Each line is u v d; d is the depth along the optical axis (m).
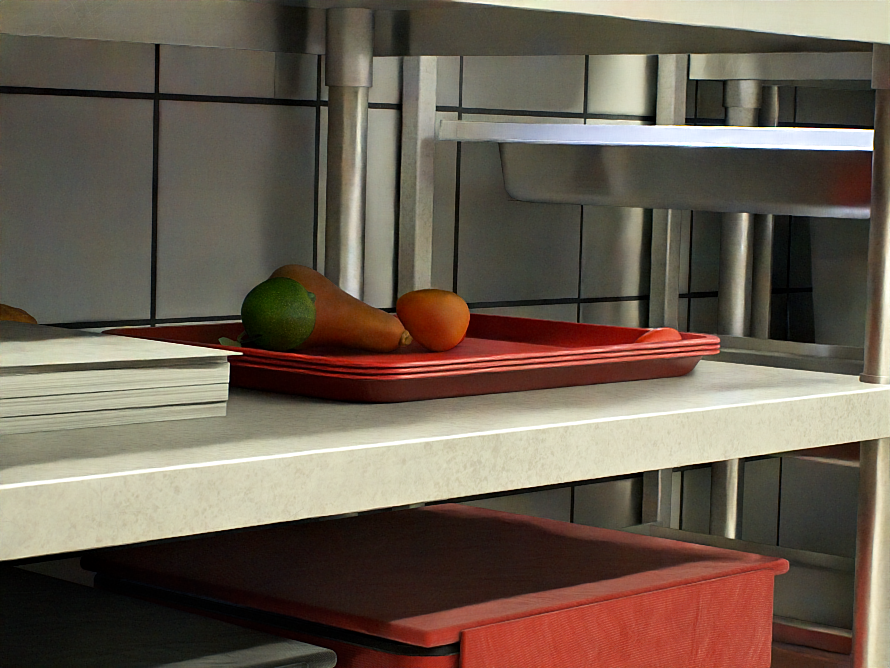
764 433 1.620
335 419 1.442
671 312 2.589
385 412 1.487
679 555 1.812
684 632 1.705
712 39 1.931
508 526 1.928
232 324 1.789
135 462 1.227
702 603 1.719
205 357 1.425
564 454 1.457
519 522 1.950
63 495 1.163
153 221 2.065
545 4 1.376
